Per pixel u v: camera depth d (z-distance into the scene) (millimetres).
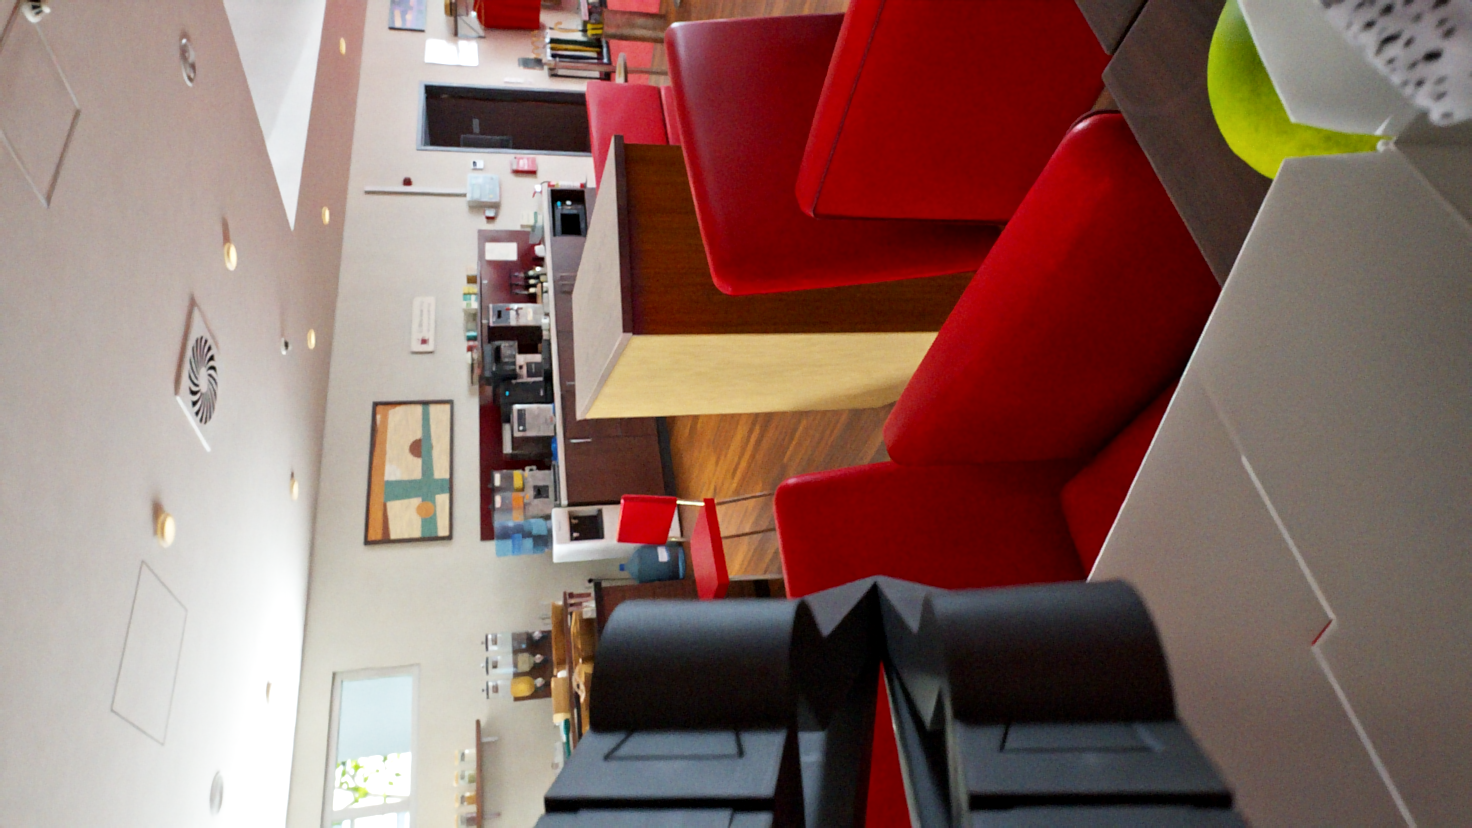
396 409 7542
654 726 83
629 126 5243
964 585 727
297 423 6399
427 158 9215
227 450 4770
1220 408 145
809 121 1058
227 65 4948
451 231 8749
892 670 134
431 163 9189
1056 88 793
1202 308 572
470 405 7729
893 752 654
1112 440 699
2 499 2644
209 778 4349
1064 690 78
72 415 3077
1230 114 246
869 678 135
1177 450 140
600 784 73
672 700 83
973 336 576
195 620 4214
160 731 3765
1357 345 155
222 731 4559
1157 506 133
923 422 657
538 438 7195
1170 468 137
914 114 787
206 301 4495
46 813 2852
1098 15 379
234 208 5010
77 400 3115
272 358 5753
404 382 7717
